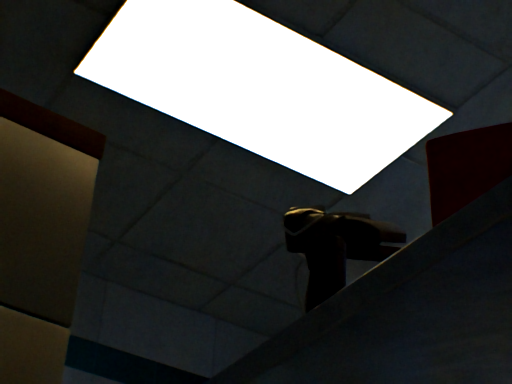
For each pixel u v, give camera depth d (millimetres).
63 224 606
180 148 3751
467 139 1245
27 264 577
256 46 3261
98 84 3444
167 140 3715
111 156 3810
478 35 3206
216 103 3500
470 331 1018
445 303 974
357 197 3959
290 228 1750
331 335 1038
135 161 3829
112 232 4242
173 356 4566
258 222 4133
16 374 540
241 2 3104
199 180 3918
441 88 3418
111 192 4003
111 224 4192
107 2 3158
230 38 3236
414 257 943
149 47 3286
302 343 1064
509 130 1230
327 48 3253
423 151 3703
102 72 3395
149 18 3178
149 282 4570
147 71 3381
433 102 3446
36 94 3535
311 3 3125
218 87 3432
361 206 4008
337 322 1019
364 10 3139
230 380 1174
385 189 3907
